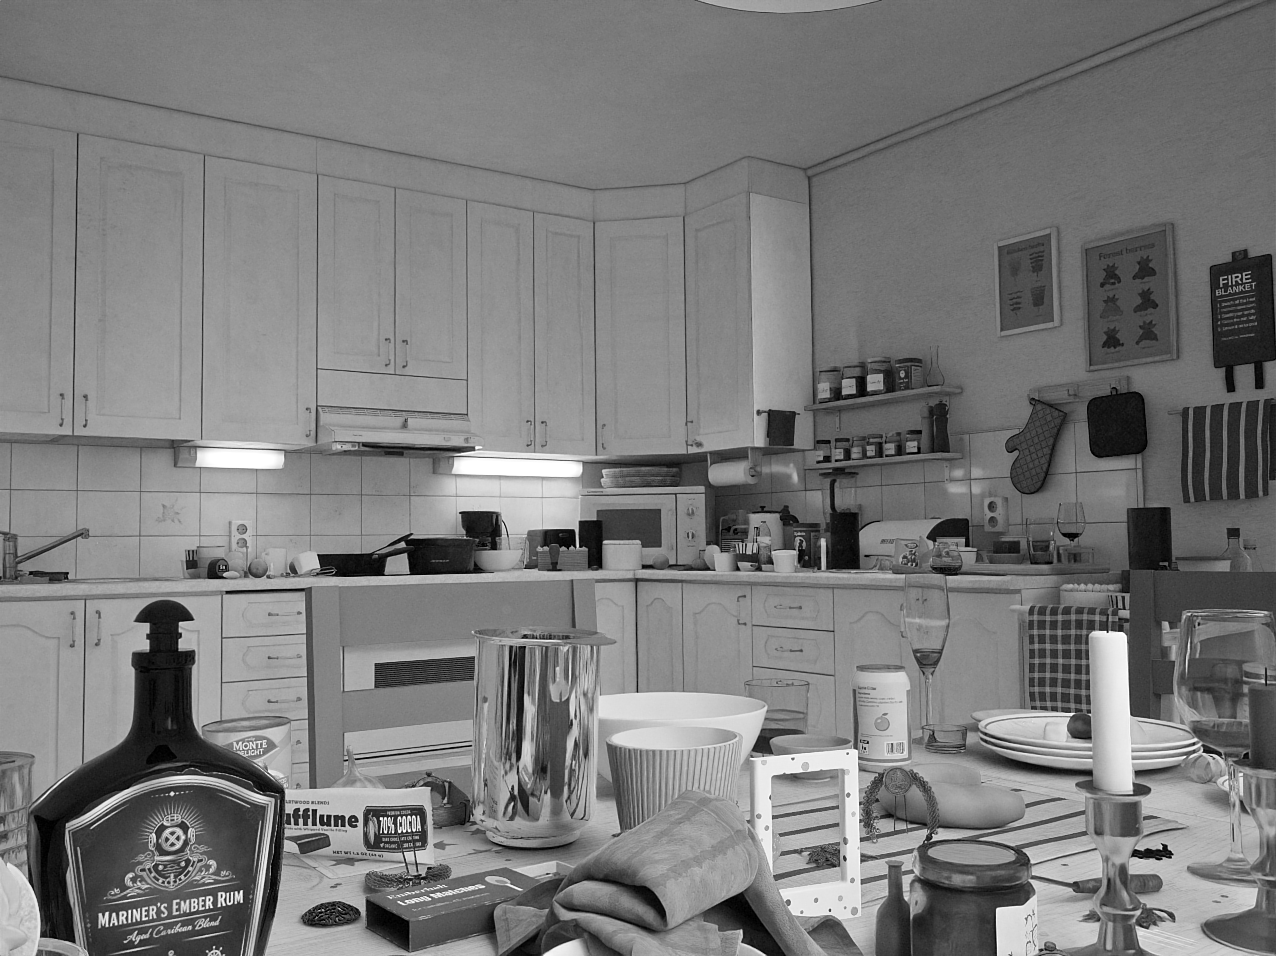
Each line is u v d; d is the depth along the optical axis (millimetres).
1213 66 3344
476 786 996
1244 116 3267
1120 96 3586
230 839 628
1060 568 3275
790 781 1263
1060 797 1169
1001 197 3944
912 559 3615
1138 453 3474
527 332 4720
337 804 954
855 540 3966
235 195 4088
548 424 4756
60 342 3748
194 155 4017
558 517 5137
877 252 4410
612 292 4903
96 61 3599
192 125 4030
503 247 4679
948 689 3324
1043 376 3791
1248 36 3263
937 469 4135
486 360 4609
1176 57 3438
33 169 3731
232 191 4083
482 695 995
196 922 616
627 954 575
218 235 4048
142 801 604
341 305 4284
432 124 4167
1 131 3685
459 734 4159
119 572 4116
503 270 4673
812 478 4662
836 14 3336
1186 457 3320
